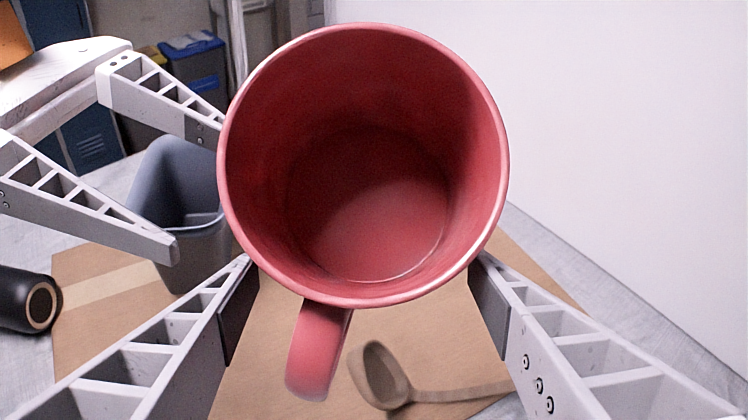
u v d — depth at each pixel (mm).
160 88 223
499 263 134
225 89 2419
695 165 468
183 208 694
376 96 184
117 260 630
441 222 216
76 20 1671
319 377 132
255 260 120
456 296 604
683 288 536
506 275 128
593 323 93
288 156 198
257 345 537
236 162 135
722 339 500
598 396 71
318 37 129
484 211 133
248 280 134
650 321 569
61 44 211
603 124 561
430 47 129
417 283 132
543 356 85
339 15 946
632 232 582
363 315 577
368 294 135
